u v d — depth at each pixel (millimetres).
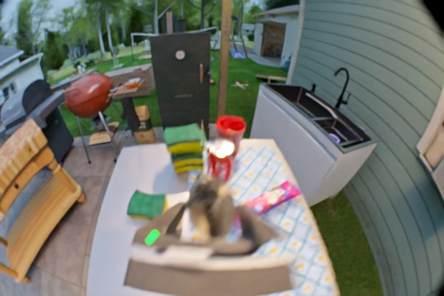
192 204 168
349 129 986
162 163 457
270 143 537
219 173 357
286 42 5153
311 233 303
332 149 757
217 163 335
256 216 129
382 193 885
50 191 1055
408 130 580
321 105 1258
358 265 814
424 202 397
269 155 487
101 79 1171
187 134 373
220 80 1659
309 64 1747
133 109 1312
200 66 1125
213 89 3213
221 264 75
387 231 749
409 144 585
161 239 79
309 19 1394
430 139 354
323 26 1218
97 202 1281
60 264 763
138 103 2740
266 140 548
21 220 734
